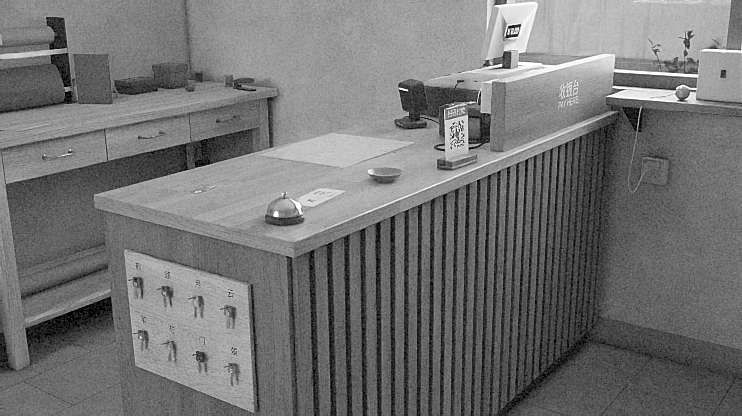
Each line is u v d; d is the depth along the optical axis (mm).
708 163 2899
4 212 2984
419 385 2194
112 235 2013
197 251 1841
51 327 3503
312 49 3810
